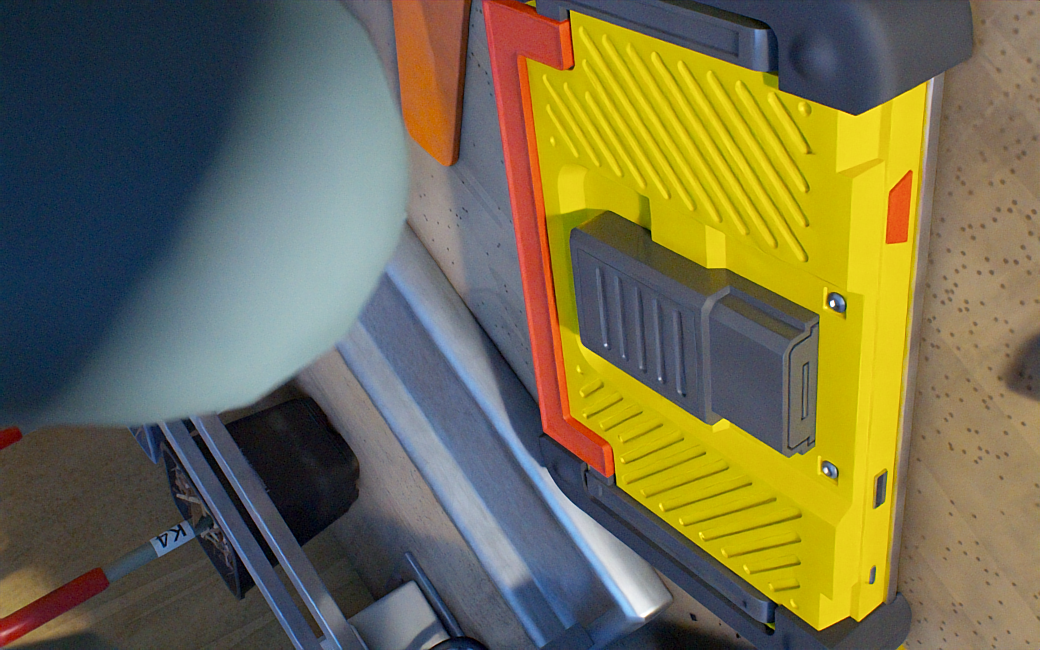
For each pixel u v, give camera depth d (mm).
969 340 284
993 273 269
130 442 863
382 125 52
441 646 682
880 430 301
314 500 713
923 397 305
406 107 458
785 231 276
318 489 711
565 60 312
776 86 257
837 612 339
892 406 300
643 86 294
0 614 789
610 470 397
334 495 729
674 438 358
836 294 280
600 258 328
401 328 564
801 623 342
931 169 263
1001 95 247
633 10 282
